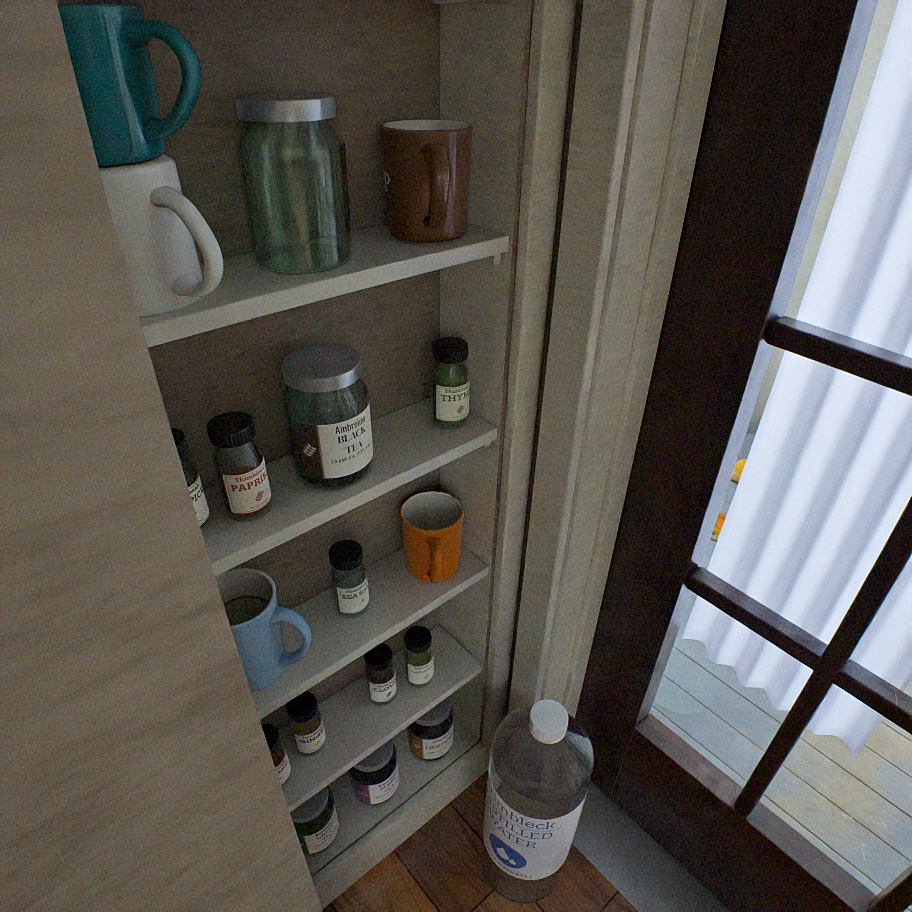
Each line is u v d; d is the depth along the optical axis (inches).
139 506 4.74
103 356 4.08
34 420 3.96
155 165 15.14
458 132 20.27
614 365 25.52
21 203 3.39
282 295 18.17
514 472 29.49
